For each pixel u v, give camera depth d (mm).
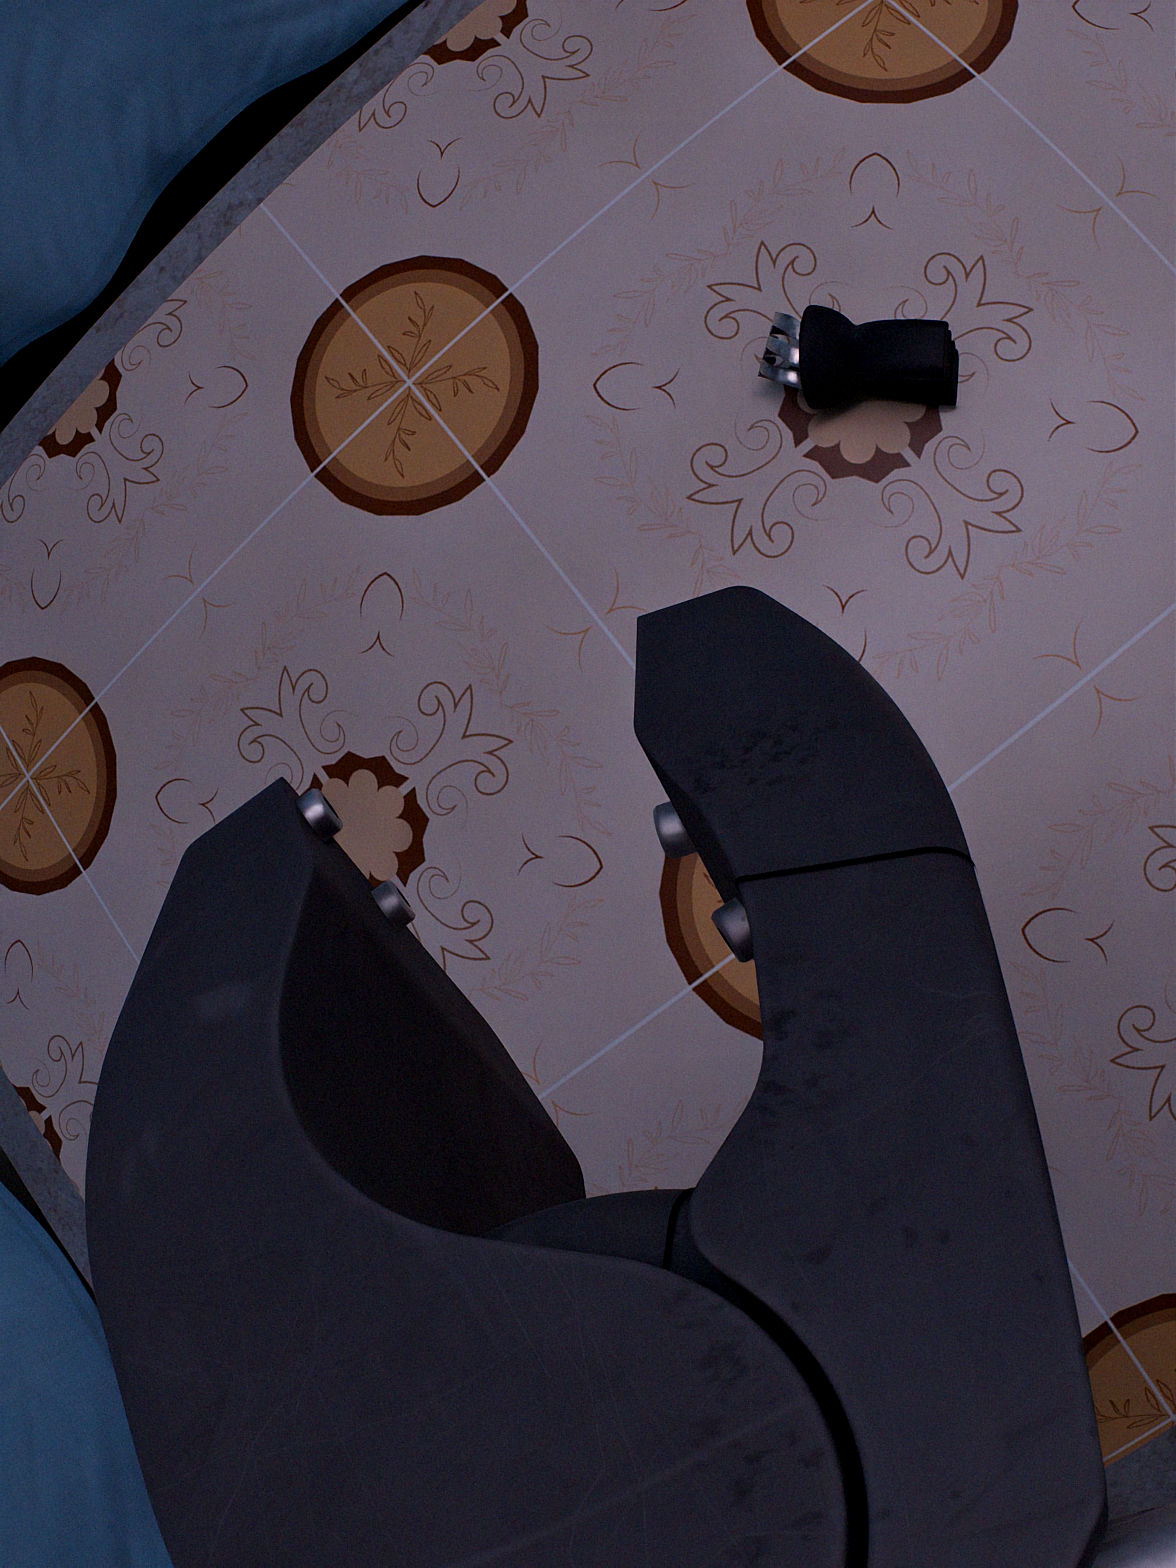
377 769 484
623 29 433
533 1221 103
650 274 438
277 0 425
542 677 460
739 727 117
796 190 418
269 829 142
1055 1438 64
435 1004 150
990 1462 65
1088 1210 407
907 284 408
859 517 420
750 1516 69
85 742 529
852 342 388
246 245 491
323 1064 119
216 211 498
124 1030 125
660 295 437
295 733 494
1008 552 404
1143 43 369
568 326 449
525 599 461
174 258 506
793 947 95
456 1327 85
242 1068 111
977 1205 76
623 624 449
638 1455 74
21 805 543
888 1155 81
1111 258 384
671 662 132
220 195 497
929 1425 68
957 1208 76
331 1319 90
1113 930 400
